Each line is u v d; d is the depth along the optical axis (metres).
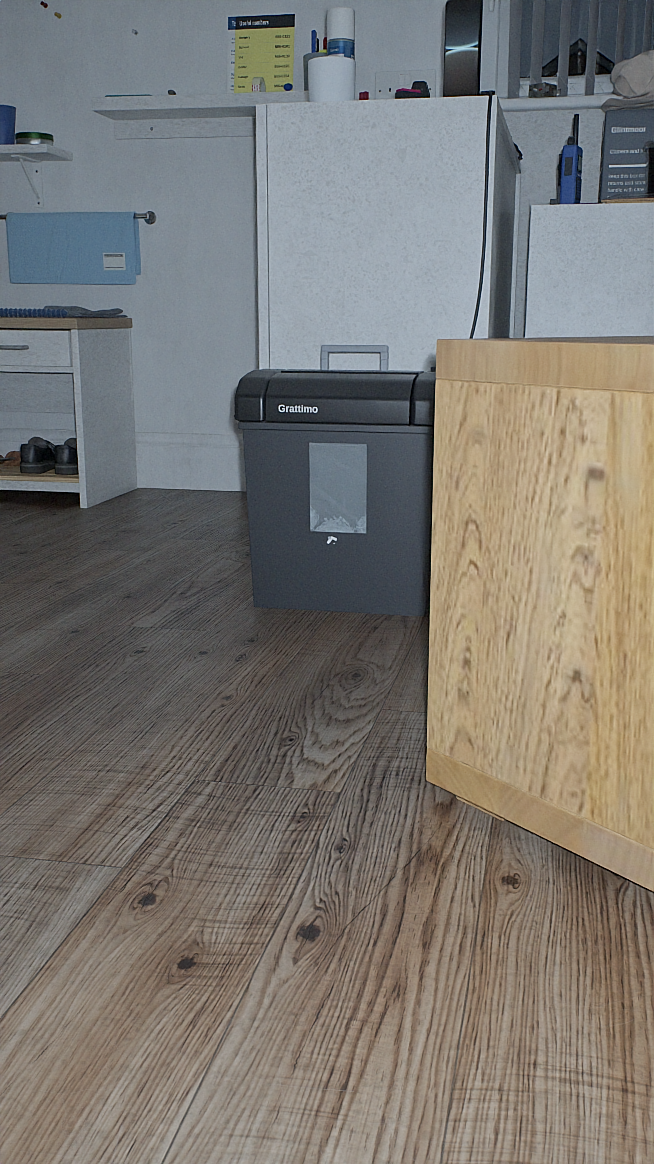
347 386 1.711
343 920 0.882
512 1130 0.659
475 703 1.034
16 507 2.753
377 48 2.707
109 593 1.910
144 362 3.001
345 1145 0.646
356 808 1.081
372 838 1.020
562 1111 0.674
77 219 2.879
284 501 1.767
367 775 1.159
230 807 1.083
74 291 2.994
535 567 0.950
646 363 0.832
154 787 1.128
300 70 2.753
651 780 0.883
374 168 1.871
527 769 0.992
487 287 1.878
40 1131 0.657
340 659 1.548
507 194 2.364
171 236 2.909
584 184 2.684
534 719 0.976
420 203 1.869
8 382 3.052
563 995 0.788
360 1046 0.732
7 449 3.120
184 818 1.059
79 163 2.913
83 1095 0.687
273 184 1.909
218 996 0.784
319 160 1.885
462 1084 0.697
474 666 1.028
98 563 2.140
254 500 1.777
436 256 1.883
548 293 2.142
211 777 1.152
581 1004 0.778
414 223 1.878
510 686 0.994
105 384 2.819
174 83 2.820
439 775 1.090
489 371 0.961
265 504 1.775
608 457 0.872
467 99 1.818
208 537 2.394
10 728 1.288
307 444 1.736
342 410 1.702
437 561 1.049
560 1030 0.749
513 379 0.940
